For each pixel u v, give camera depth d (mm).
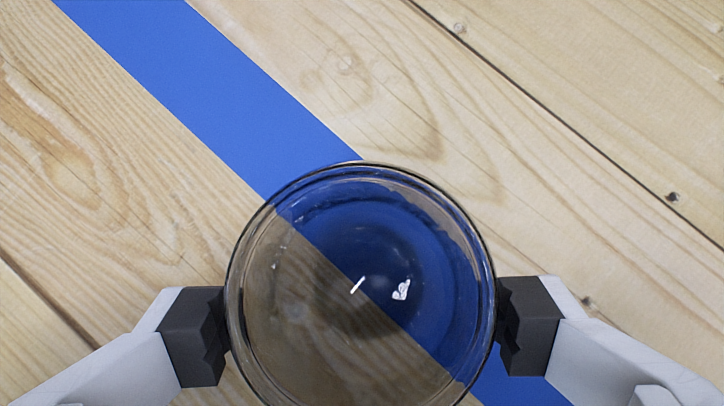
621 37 150
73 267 141
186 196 144
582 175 143
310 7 154
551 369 85
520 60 149
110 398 73
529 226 141
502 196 142
